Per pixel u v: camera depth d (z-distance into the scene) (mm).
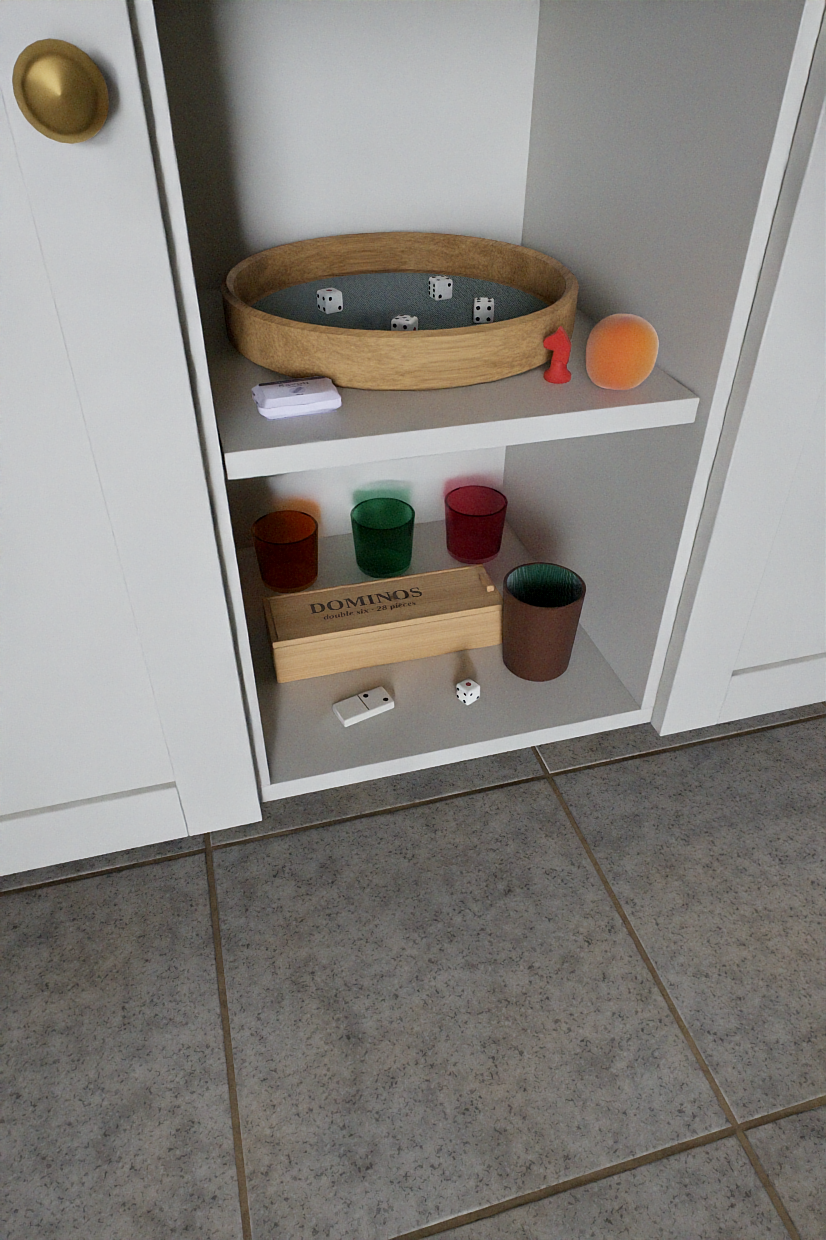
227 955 679
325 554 900
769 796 813
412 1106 589
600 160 629
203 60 644
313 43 657
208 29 634
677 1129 577
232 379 575
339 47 663
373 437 505
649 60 549
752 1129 578
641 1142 571
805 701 734
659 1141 571
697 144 515
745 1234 529
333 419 523
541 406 540
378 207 741
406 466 904
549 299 680
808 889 730
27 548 461
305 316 656
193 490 460
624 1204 542
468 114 716
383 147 714
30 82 311
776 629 676
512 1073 607
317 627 725
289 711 707
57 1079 603
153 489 453
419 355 538
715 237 512
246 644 557
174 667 528
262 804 803
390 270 755
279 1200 543
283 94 672
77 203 365
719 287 517
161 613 501
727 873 743
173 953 681
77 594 486
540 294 693
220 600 507
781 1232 530
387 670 749
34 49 309
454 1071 608
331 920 705
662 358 591
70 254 376
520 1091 597
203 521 473
